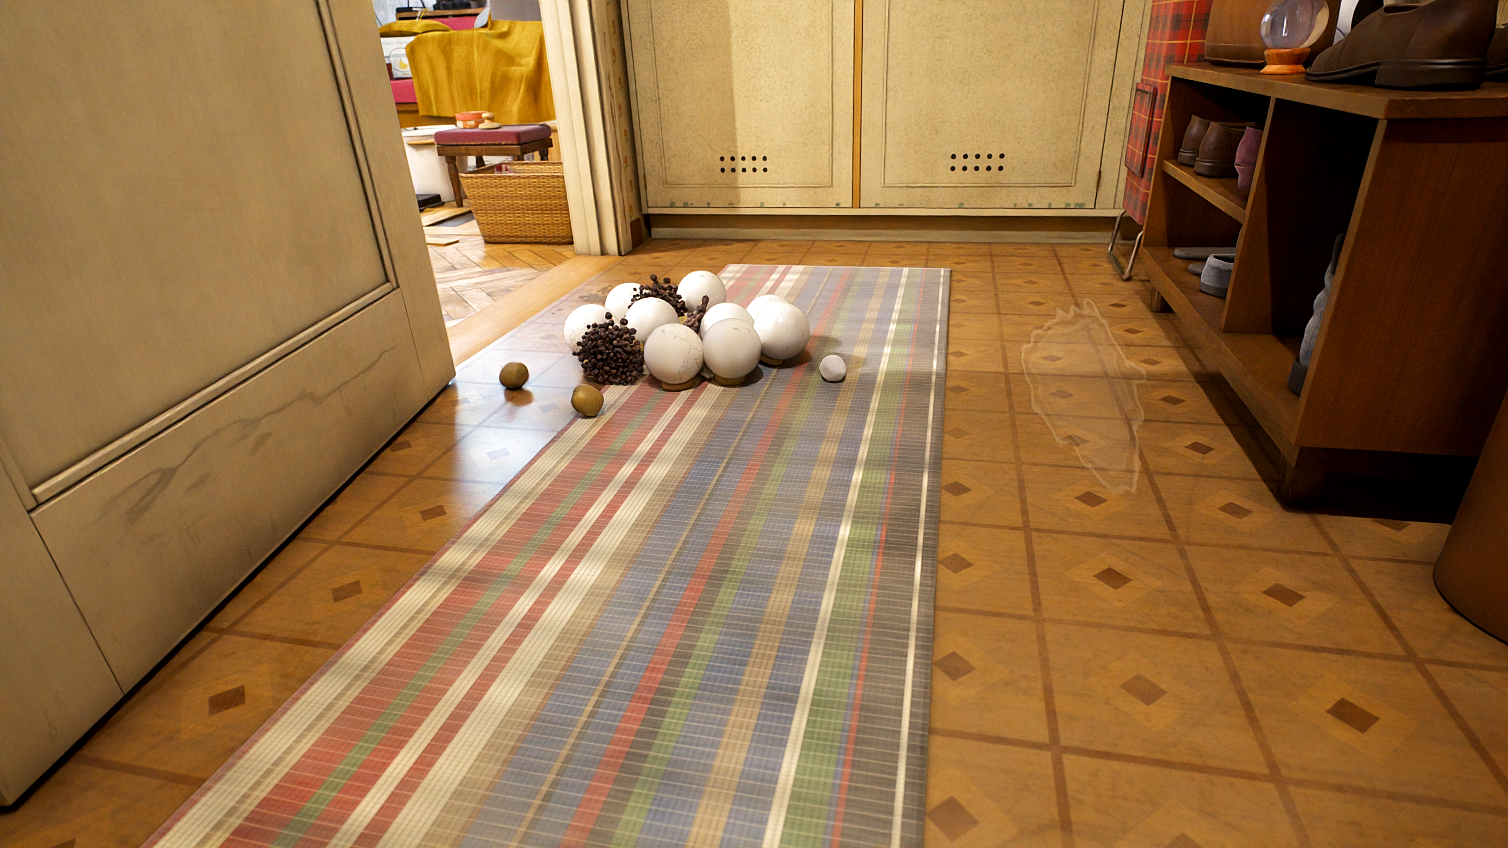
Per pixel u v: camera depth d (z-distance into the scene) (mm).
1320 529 889
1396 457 852
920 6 1911
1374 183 736
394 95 4934
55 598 648
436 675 731
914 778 608
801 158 2127
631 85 2141
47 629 641
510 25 4926
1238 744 630
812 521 940
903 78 1988
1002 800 592
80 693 669
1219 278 1265
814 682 705
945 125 2014
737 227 2295
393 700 705
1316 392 829
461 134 2810
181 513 779
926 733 647
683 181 2225
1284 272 1077
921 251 2096
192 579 792
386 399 1160
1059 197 2030
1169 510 936
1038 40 1888
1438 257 751
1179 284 1345
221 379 846
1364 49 836
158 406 768
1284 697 671
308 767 641
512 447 1151
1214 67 1285
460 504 1011
